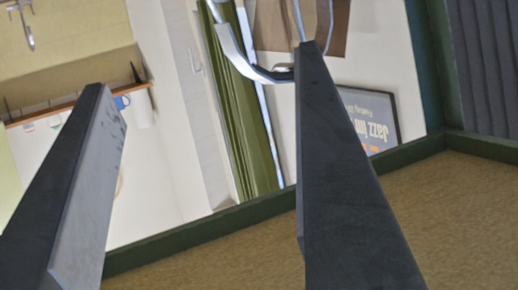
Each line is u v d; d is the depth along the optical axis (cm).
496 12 141.2
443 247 59.6
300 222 10.9
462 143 81.1
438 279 54.4
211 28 273.6
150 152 425.6
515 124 147.2
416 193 72.9
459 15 154.4
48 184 13.0
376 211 10.6
